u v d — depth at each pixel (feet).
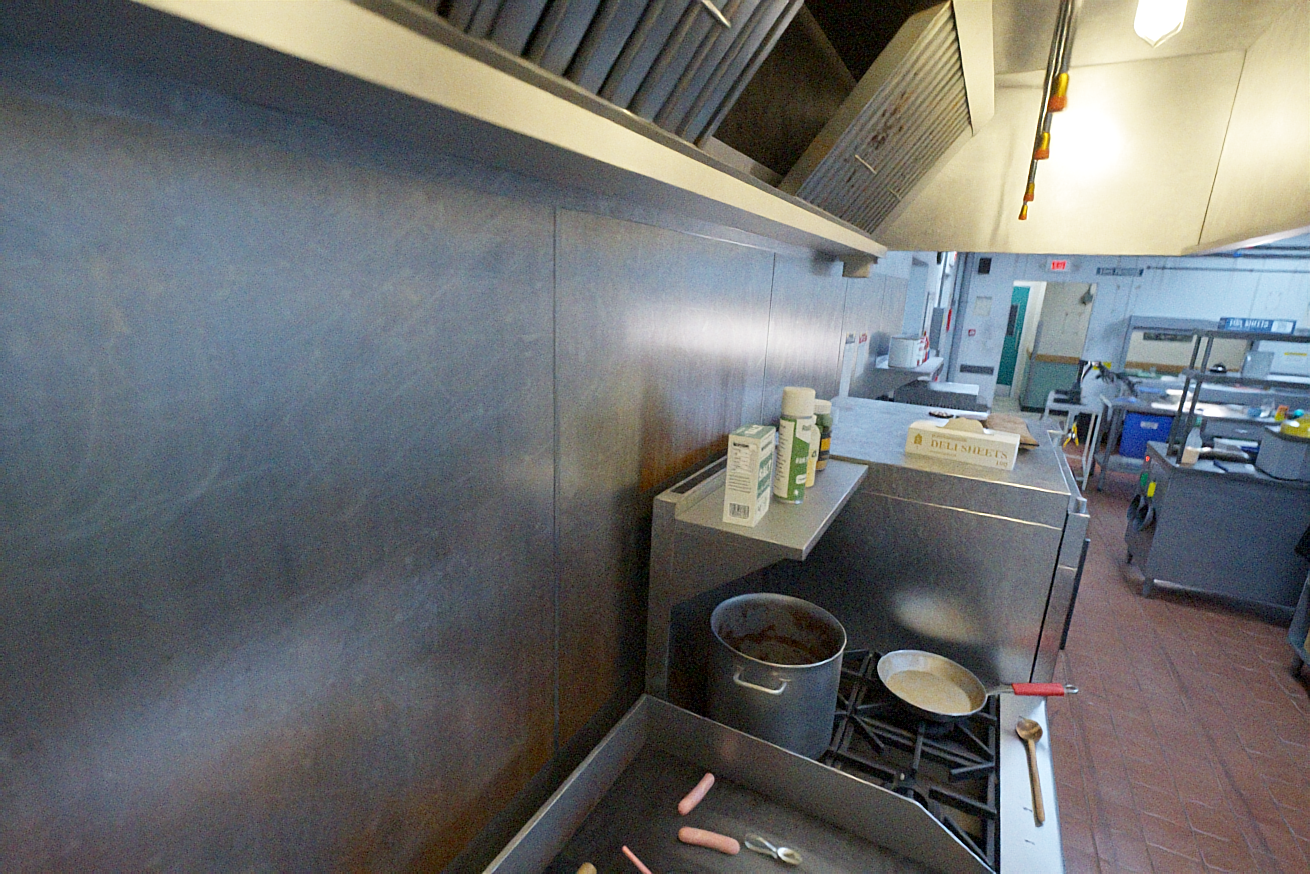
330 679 2.164
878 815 3.440
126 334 1.501
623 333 3.525
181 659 1.725
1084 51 6.158
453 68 1.593
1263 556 11.848
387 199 2.068
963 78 5.228
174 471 1.638
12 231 1.302
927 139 5.911
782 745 3.912
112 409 1.500
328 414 2.001
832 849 3.425
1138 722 9.107
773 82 4.793
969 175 7.214
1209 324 24.410
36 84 1.279
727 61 2.748
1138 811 7.511
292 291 1.837
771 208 3.844
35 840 1.499
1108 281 26.113
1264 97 5.267
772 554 3.538
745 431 3.726
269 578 1.913
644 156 2.462
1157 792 7.816
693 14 2.362
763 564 3.578
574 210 2.957
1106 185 6.634
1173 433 12.808
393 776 2.498
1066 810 7.476
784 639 4.680
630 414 3.742
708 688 4.278
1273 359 24.132
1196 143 6.229
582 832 3.459
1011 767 4.106
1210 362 29.686
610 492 3.676
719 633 4.489
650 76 2.486
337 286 1.960
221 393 1.709
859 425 6.507
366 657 2.286
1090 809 7.506
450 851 2.886
